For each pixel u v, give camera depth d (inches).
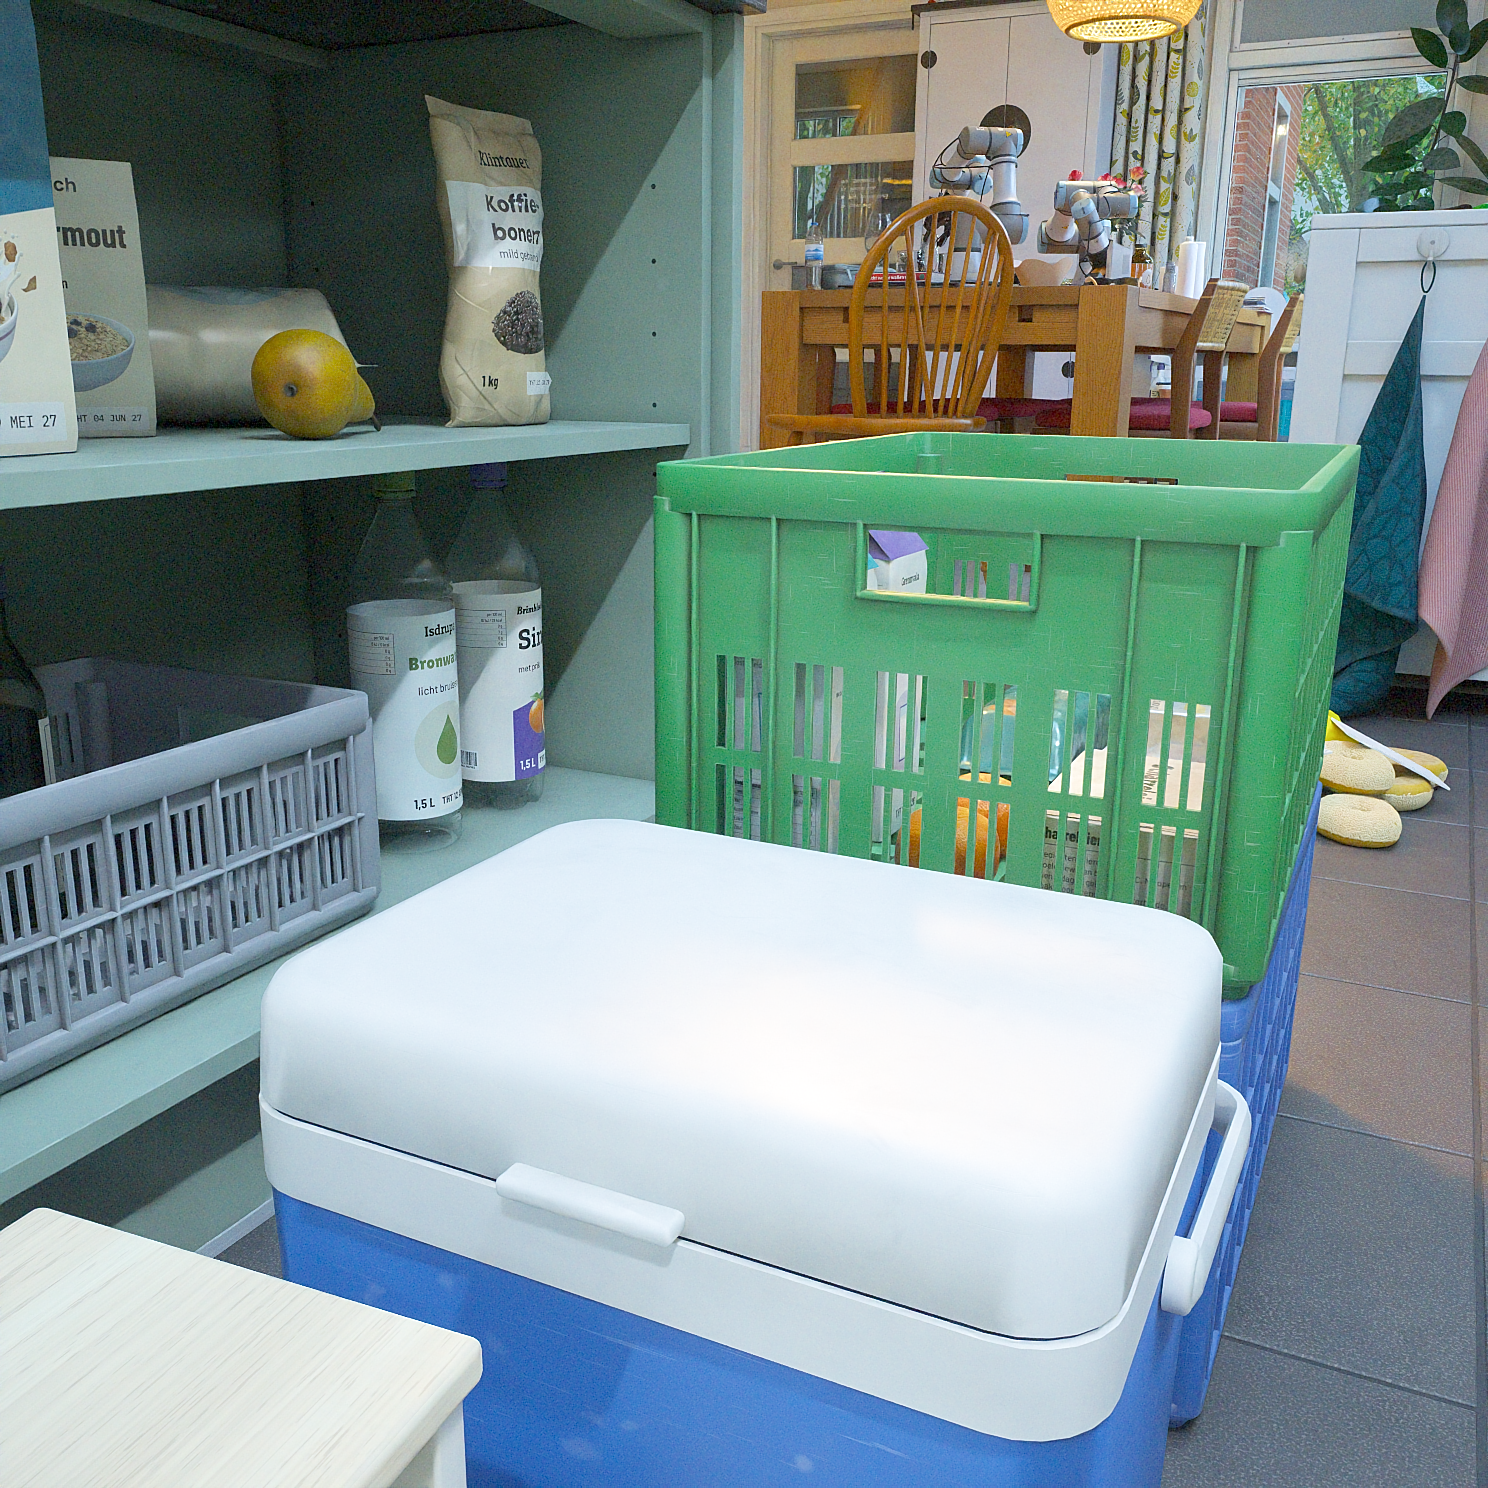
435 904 25.05
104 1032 33.86
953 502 28.49
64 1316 16.59
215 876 36.40
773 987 21.85
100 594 52.31
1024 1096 18.66
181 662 56.12
